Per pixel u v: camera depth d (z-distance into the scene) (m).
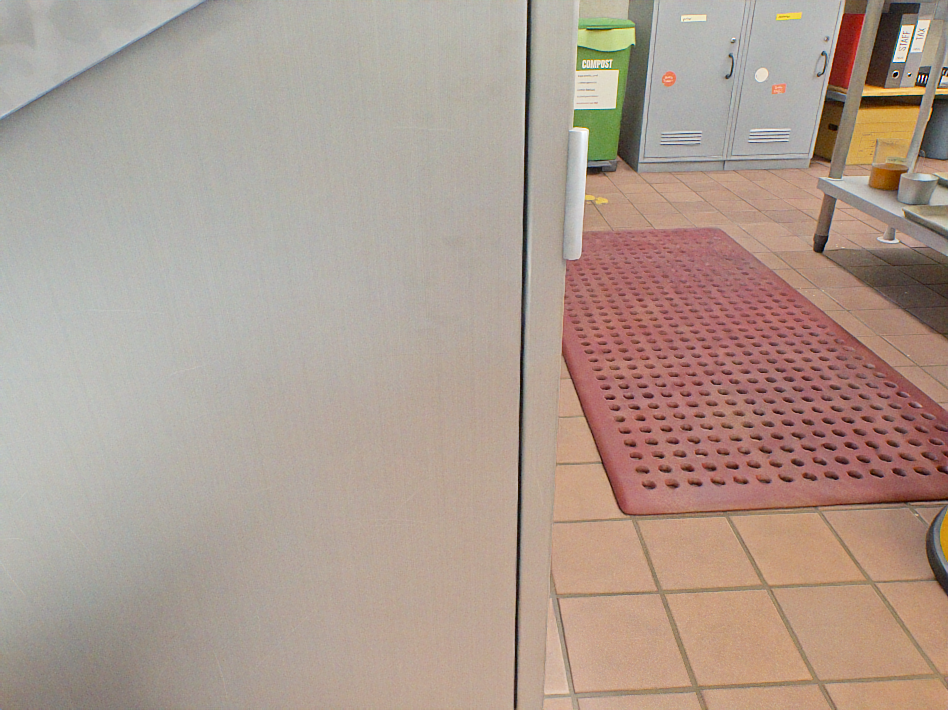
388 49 0.281
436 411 0.365
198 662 0.449
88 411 0.356
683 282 2.048
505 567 0.421
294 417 0.363
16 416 0.355
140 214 0.309
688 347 1.671
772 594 0.999
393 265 0.325
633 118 3.336
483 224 0.318
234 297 0.329
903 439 1.308
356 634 0.443
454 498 0.394
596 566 1.050
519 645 0.459
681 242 2.346
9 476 0.373
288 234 0.316
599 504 1.178
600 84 3.117
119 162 0.297
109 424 0.360
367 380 0.354
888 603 0.981
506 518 0.402
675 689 0.866
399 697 0.475
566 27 0.282
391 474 0.384
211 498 0.386
